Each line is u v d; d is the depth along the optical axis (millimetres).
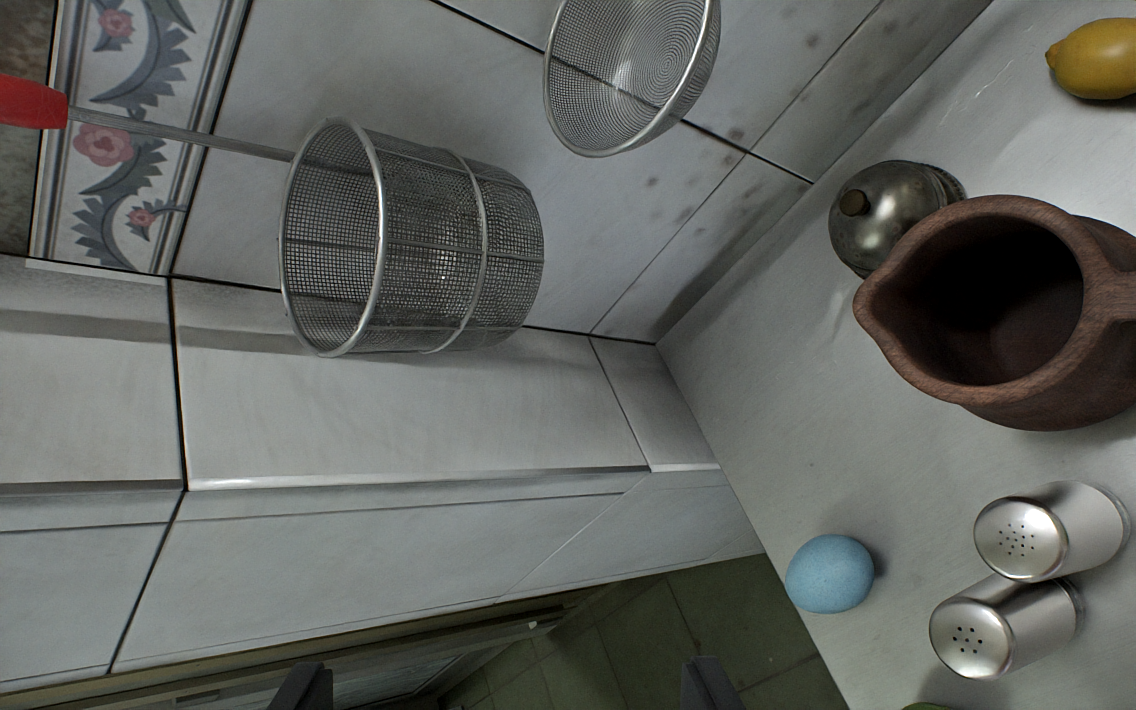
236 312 486
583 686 1846
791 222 618
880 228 482
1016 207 326
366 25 383
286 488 428
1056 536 340
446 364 577
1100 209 440
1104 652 422
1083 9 454
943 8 531
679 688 1595
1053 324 448
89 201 404
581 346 711
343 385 500
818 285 593
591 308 692
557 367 664
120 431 387
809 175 644
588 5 421
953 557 494
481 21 408
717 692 132
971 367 454
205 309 473
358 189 454
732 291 663
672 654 1619
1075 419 374
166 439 399
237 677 1302
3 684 514
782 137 586
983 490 482
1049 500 357
